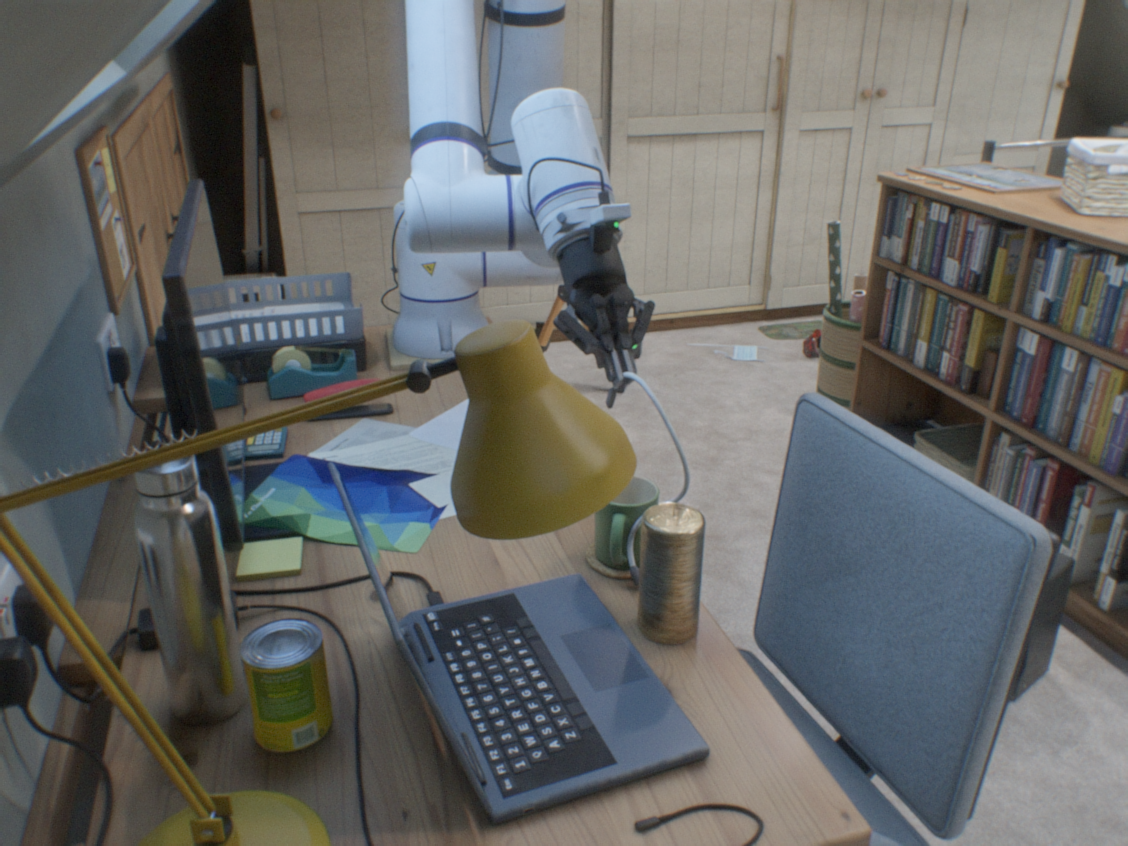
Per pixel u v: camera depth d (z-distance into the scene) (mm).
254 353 1737
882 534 1181
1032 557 988
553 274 1830
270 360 1752
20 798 873
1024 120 4346
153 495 846
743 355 3988
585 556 1224
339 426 1589
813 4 3837
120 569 1198
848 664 1255
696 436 3273
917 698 1146
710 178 4035
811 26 3871
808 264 4318
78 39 377
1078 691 2093
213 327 1155
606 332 1097
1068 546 2316
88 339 1403
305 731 908
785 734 933
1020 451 2438
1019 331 2397
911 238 2749
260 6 3261
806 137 4062
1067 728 1989
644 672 991
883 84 4060
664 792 865
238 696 959
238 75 3900
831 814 844
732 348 4079
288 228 3578
